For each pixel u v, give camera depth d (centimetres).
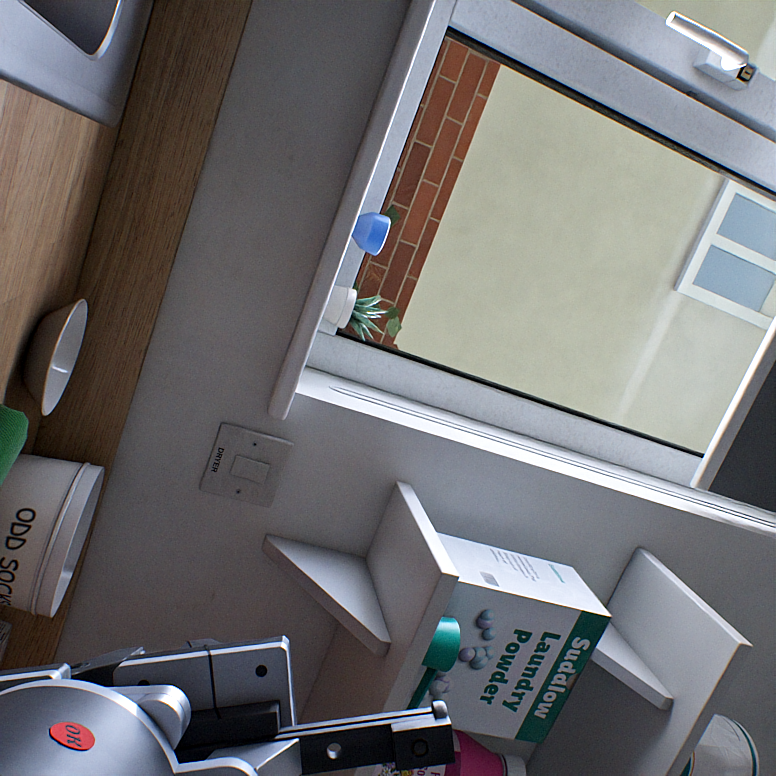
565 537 89.2
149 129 62.8
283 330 73.1
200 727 15.5
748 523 99.9
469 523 85.4
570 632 75.0
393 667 65.3
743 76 88.5
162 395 72.5
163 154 63.7
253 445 74.8
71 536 57.6
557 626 74.3
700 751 85.7
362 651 74.4
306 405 76.2
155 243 65.9
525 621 73.2
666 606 83.5
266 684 16.5
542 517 87.5
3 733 11.3
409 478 81.7
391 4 65.7
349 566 79.5
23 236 44.3
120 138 62.5
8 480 58.3
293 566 75.5
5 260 42.2
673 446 108.6
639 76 87.3
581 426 101.4
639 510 90.4
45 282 53.5
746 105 92.8
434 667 66.2
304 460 78.2
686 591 81.7
